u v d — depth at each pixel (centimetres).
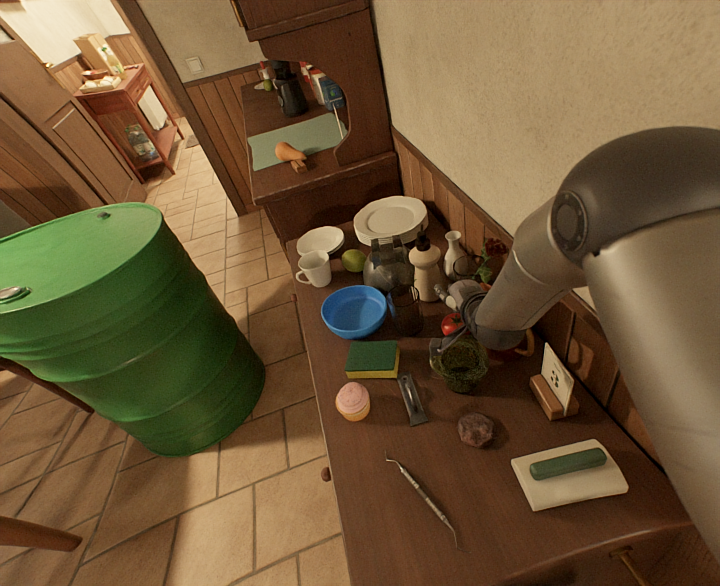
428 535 54.8
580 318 61.2
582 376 66.8
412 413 68.1
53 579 145.8
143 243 124.2
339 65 114.8
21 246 137.1
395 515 57.4
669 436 19.6
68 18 442.0
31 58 310.2
